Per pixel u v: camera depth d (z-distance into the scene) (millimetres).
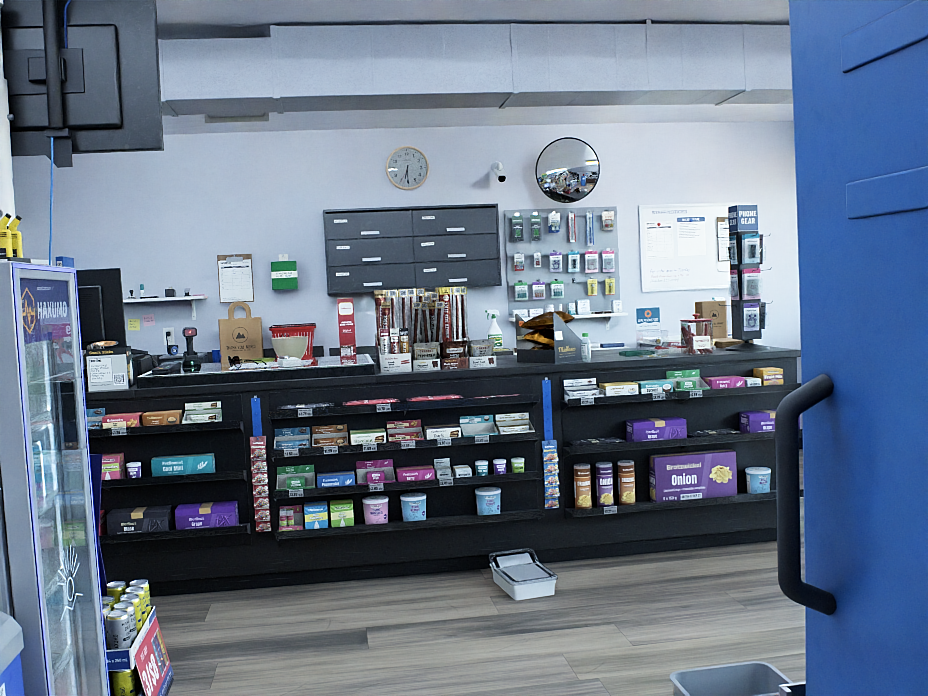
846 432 773
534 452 4266
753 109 6188
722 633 3371
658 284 6621
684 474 4266
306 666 3257
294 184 6230
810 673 852
